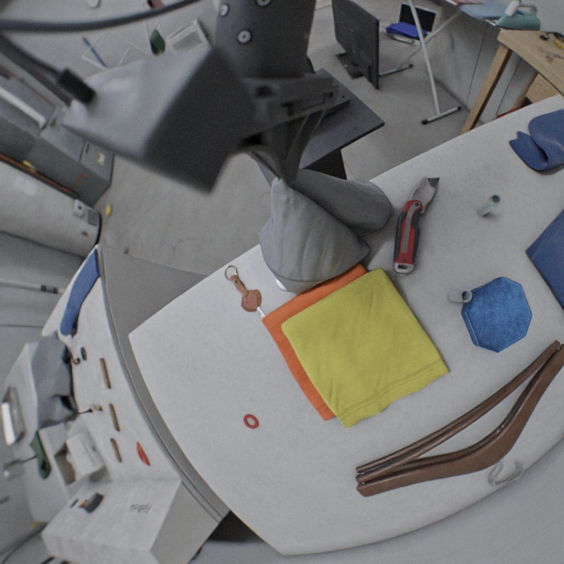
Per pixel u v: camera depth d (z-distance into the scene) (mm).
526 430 251
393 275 326
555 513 100
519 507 150
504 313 287
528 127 397
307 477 236
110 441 179
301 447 254
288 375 287
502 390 267
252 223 1303
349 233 291
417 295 318
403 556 134
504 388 268
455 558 103
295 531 186
